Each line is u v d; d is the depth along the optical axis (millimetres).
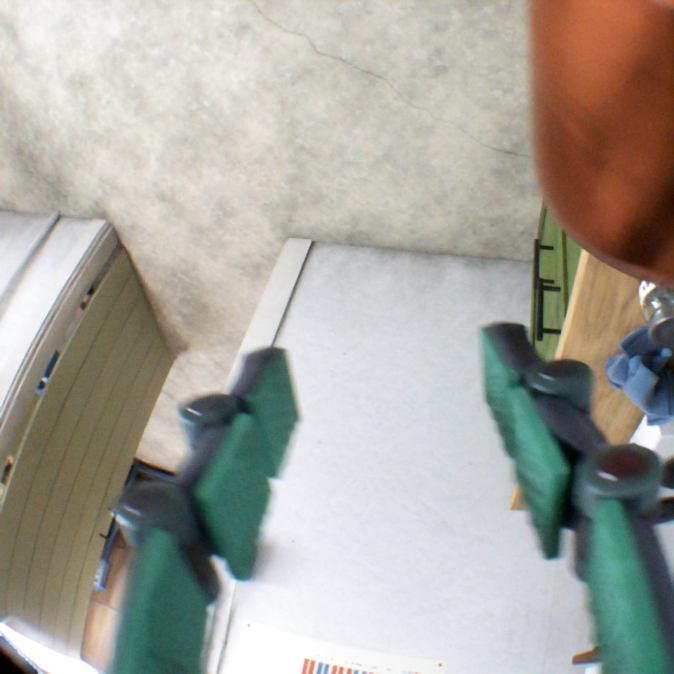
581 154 105
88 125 1805
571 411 111
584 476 85
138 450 4149
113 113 1753
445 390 1574
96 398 2046
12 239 2097
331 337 1719
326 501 1326
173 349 2752
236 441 109
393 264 1939
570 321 751
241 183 1890
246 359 151
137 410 2423
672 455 833
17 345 1636
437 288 1856
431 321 1757
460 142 1650
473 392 1566
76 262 1959
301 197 1891
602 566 70
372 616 1090
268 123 1704
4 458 1384
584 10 84
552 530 93
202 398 126
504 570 1173
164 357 2706
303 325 1754
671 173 91
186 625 67
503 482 1357
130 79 1646
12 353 1607
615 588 60
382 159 1736
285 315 1784
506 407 130
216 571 90
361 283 1879
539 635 1029
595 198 109
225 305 2385
